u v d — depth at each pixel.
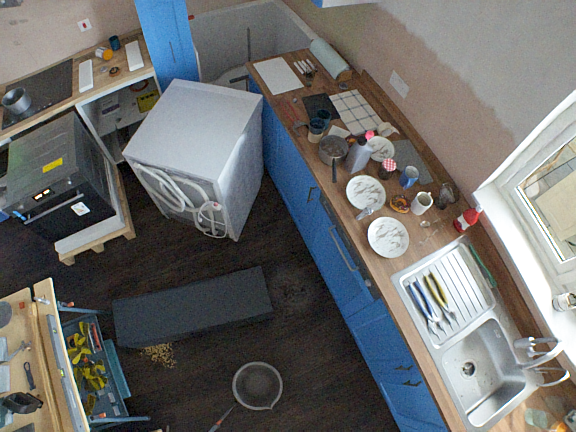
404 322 1.286
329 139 1.616
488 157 1.235
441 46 1.207
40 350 1.231
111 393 1.655
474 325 1.276
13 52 1.756
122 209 2.317
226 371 2.002
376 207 1.493
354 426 1.865
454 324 1.288
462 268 1.400
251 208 2.508
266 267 2.317
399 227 1.456
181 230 2.410
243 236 2.409
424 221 1.482
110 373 1.713
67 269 2.227
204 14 2.248
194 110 1.776
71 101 1.774
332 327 2.153
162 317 1.825
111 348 1.977
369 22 1.577
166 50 1.885
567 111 0.914
